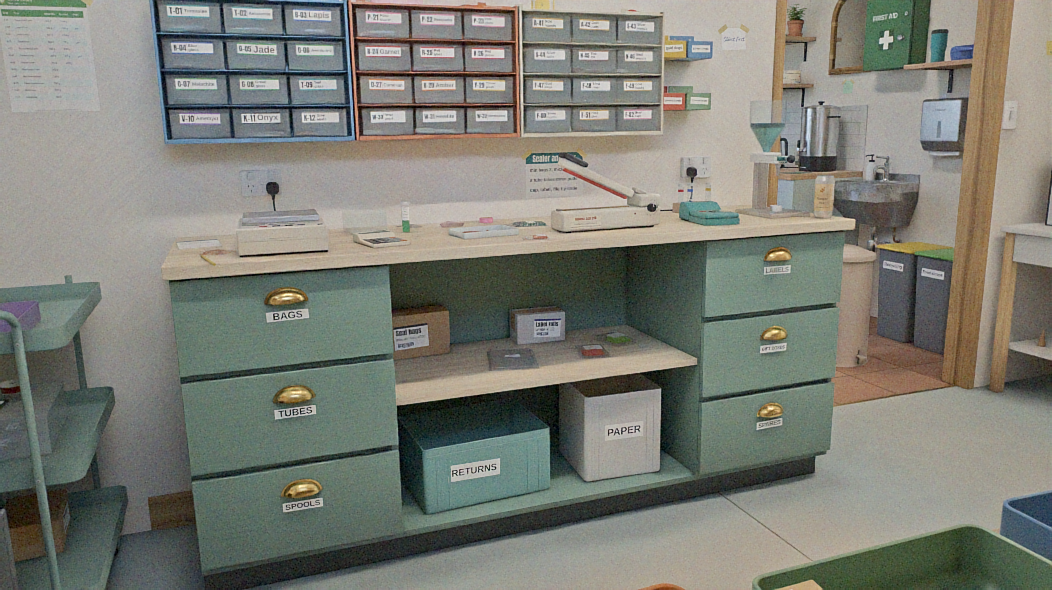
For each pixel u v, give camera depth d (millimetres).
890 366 3923
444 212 2559
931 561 505
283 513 2023
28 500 2077
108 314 2263
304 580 2133
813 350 2546
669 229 2296
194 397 1891
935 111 4243
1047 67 3384
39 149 2127
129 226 2240
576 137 2673
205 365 1887
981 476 2693
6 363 2195
